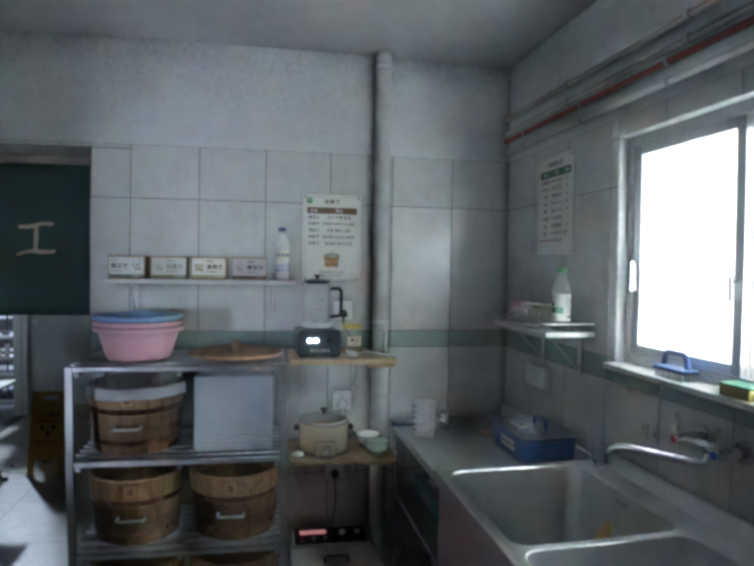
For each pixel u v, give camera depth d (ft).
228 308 8.860
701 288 5.553
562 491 6.728
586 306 7.272
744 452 4.713
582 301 7.366
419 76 9.334
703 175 5.533
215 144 8.767
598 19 7.038
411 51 8.965
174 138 8.651
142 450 7.418
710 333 5.428
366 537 8.775
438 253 9.462
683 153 5.808
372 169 9.219
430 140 9.398
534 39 8.369
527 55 8.988
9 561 9.803
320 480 9.201
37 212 8.464
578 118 7.268
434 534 7.784
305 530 8.896
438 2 7.252
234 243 8.849
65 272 8.561
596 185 7.072
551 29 7.994
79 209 8.575
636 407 6.249
